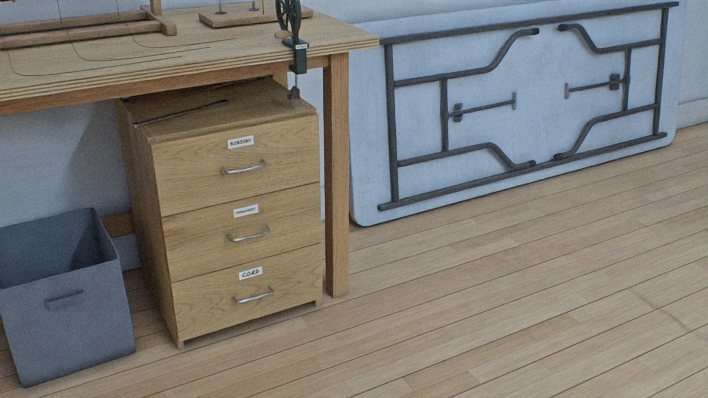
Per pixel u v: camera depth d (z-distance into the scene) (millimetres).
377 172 2527
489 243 2478
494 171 2805
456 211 2701
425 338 1989
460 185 2709
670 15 3068
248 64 1592
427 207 2687
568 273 2301
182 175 1702
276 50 1612
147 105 1853
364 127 2447
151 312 2096
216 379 1829
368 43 1728
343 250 2104
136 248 2290
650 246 2461
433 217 2655
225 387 1802
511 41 2606
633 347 1952
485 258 2386
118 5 1963
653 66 3104
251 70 1729
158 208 1728
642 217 2660
